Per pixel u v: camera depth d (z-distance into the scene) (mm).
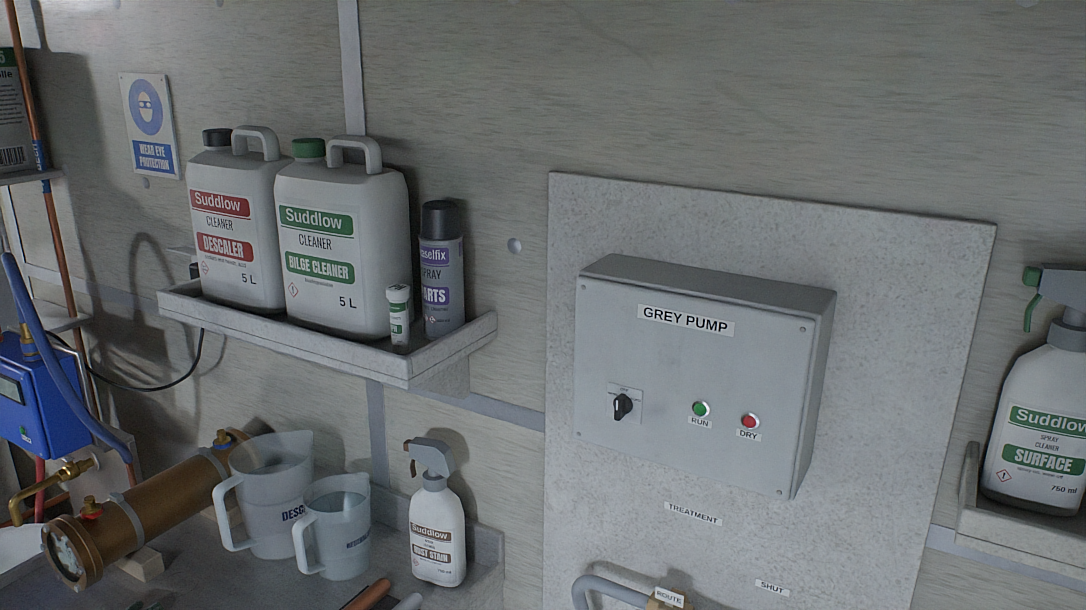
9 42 1660
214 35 1324
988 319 840
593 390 985
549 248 1086
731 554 1084
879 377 904
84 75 1553
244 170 1149
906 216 837
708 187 958
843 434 948
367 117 1203
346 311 1119
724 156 936
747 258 943
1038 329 817
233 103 1350
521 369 1198
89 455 1598
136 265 1660
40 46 1603
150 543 1399
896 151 837
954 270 828
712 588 1119
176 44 1381
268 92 1298
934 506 919
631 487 1138
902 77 812
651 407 949
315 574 1329
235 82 1332
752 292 886
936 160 819
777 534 1037
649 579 1174
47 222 1802
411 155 1182
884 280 869
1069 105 744
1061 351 750
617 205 1012
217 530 1440
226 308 1183
